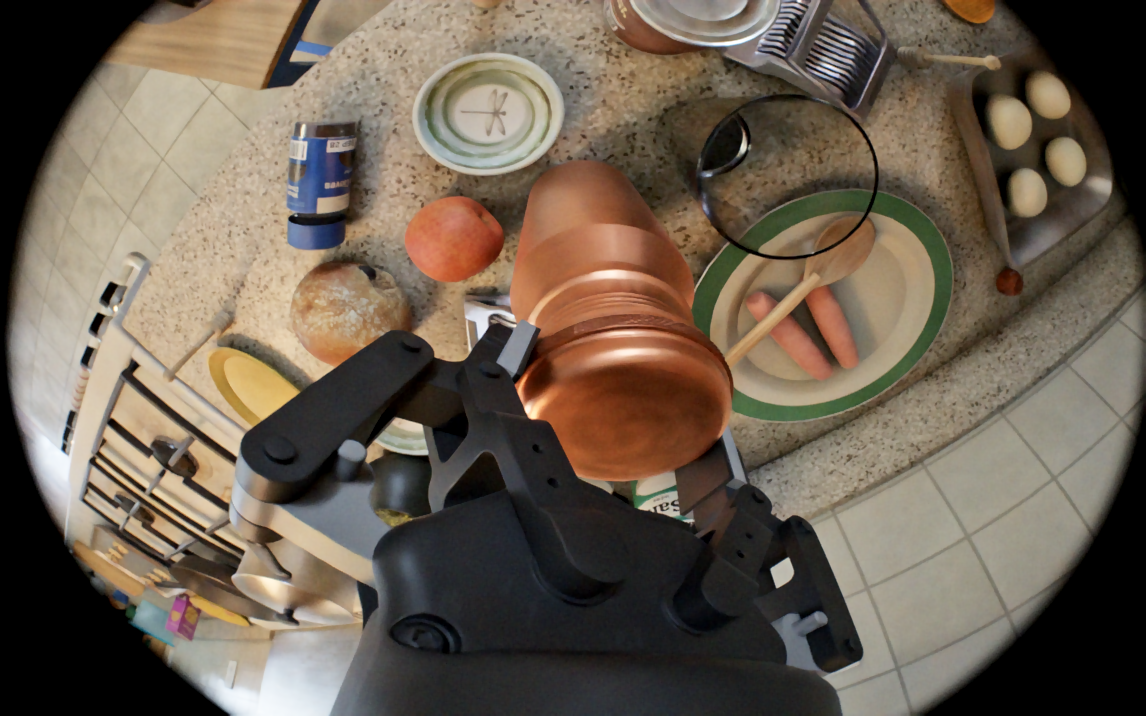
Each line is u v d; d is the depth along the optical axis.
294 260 0.368
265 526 0.064
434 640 0.051
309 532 0.062
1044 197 0.302
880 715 0.221
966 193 0.349
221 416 0.469
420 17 0.265
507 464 0.086
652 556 0.087
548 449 0.092
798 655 0.082
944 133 0.317
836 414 0.499
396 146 0.322
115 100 0.901
